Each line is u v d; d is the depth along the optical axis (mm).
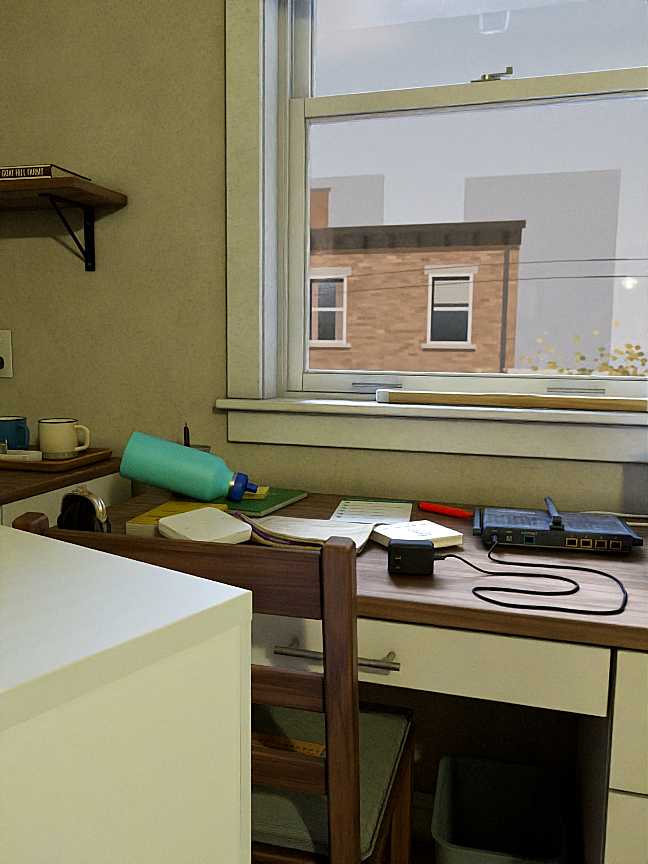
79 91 1629
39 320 1727
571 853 1486
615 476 1392
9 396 1777
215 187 1561
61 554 596
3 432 1607
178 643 460
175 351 1633
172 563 791
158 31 1558
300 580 756
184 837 478
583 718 1298
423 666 907
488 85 1458
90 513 1095
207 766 491
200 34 1532
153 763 450
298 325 1631
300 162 1587
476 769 1385
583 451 1389
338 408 1495
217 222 1569
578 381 1472
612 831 862
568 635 846
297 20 1589
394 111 1526
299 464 1577
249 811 532
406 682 916
